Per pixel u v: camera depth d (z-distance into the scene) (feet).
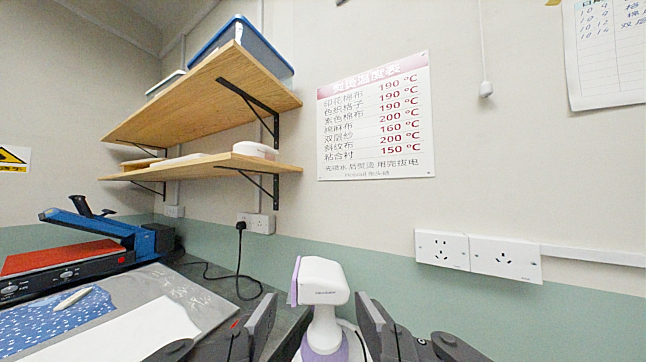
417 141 1.125
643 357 0.692
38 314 1.313
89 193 2.737
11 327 1.190
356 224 1.321
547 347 0.818
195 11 2.929
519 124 0.901
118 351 1.008
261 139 1.899
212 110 1.710
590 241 0.770
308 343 0.940
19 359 0.964
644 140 0.714
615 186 0.744
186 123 2.040
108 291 1.609
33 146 2.327
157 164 1.548
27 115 2.296
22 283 1.502
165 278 1.840
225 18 2.428
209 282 1.802
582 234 0.782
